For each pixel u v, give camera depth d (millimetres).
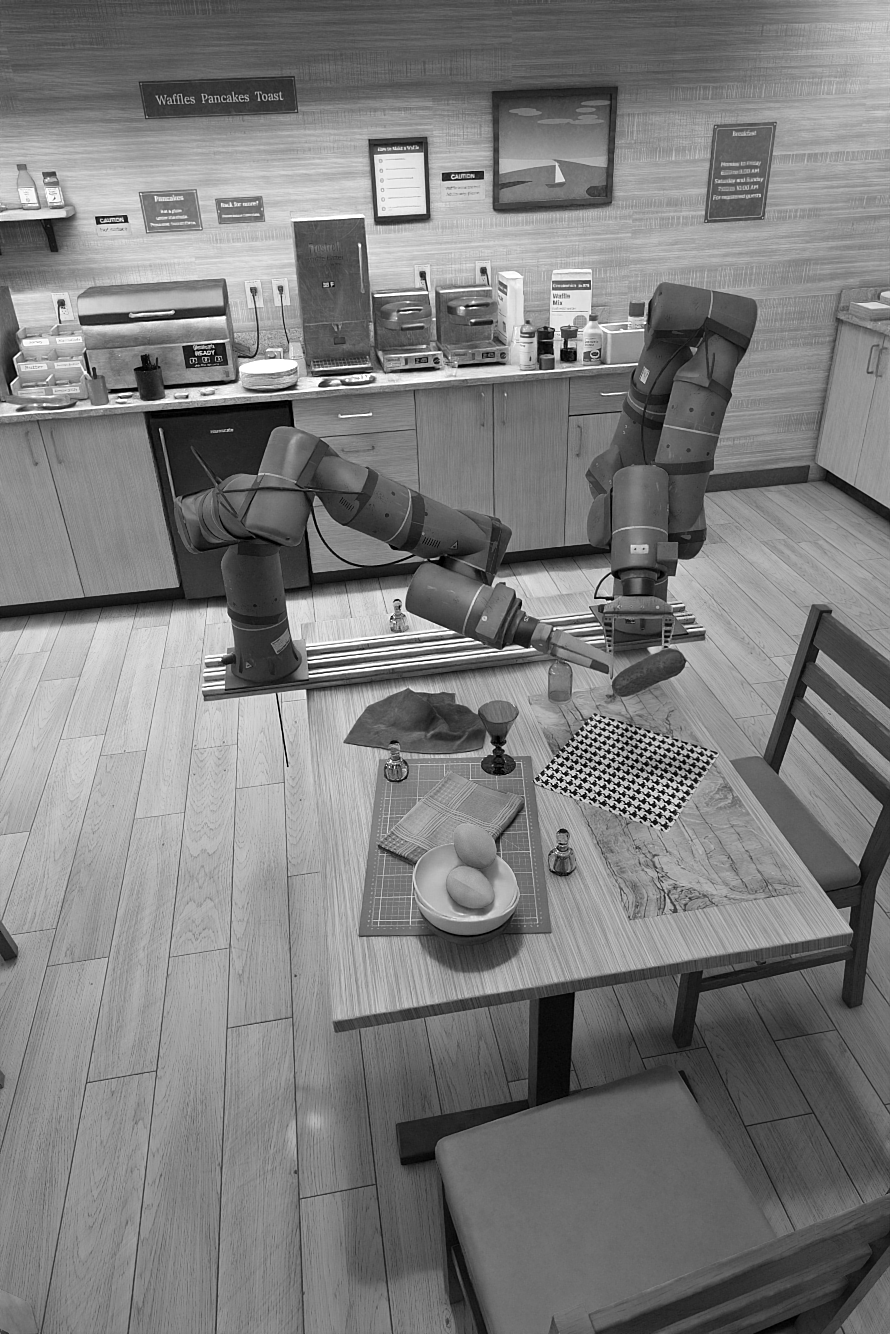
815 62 4036
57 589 3906
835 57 4040
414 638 2165
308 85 3755
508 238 4184
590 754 1797
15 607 4009
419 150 3935
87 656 3707
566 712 1927
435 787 1705
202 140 3787
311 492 1505
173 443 3667
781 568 4172
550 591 4057
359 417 3757
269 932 2418
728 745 3045
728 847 1562
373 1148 1903
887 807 1852
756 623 3745
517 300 4089
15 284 3935
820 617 2049
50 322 4032
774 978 2234
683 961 1362
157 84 3664
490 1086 2014
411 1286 1677
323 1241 1749
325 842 1610
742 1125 1917
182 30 3591
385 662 2070
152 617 3979
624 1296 1240
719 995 2197
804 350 4701
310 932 2412
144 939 2412
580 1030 2128
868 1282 1081
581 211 4179
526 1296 1244
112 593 3957
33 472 3643
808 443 4974
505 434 3902
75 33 3539
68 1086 2051
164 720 3291
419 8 3688
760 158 4194
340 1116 1967
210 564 3953
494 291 4291
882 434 4418
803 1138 1889
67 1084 2055
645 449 1856
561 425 3925
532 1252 1291
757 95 4063
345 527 3989
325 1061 2082
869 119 4194
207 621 3930
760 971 2012
